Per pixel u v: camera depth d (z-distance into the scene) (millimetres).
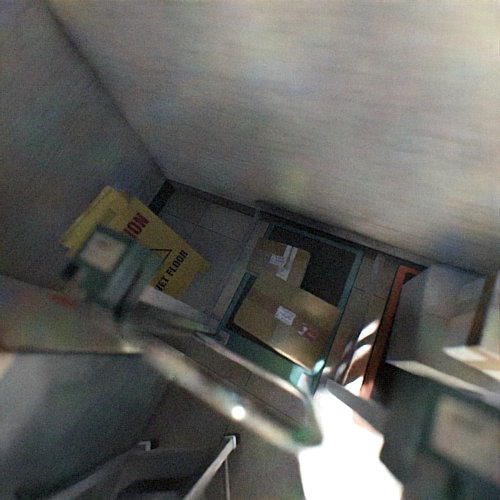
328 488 932
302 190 998
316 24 500
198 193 1486
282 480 962
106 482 913
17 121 806
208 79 736
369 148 692
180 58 717
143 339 348
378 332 970
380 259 1058
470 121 525
